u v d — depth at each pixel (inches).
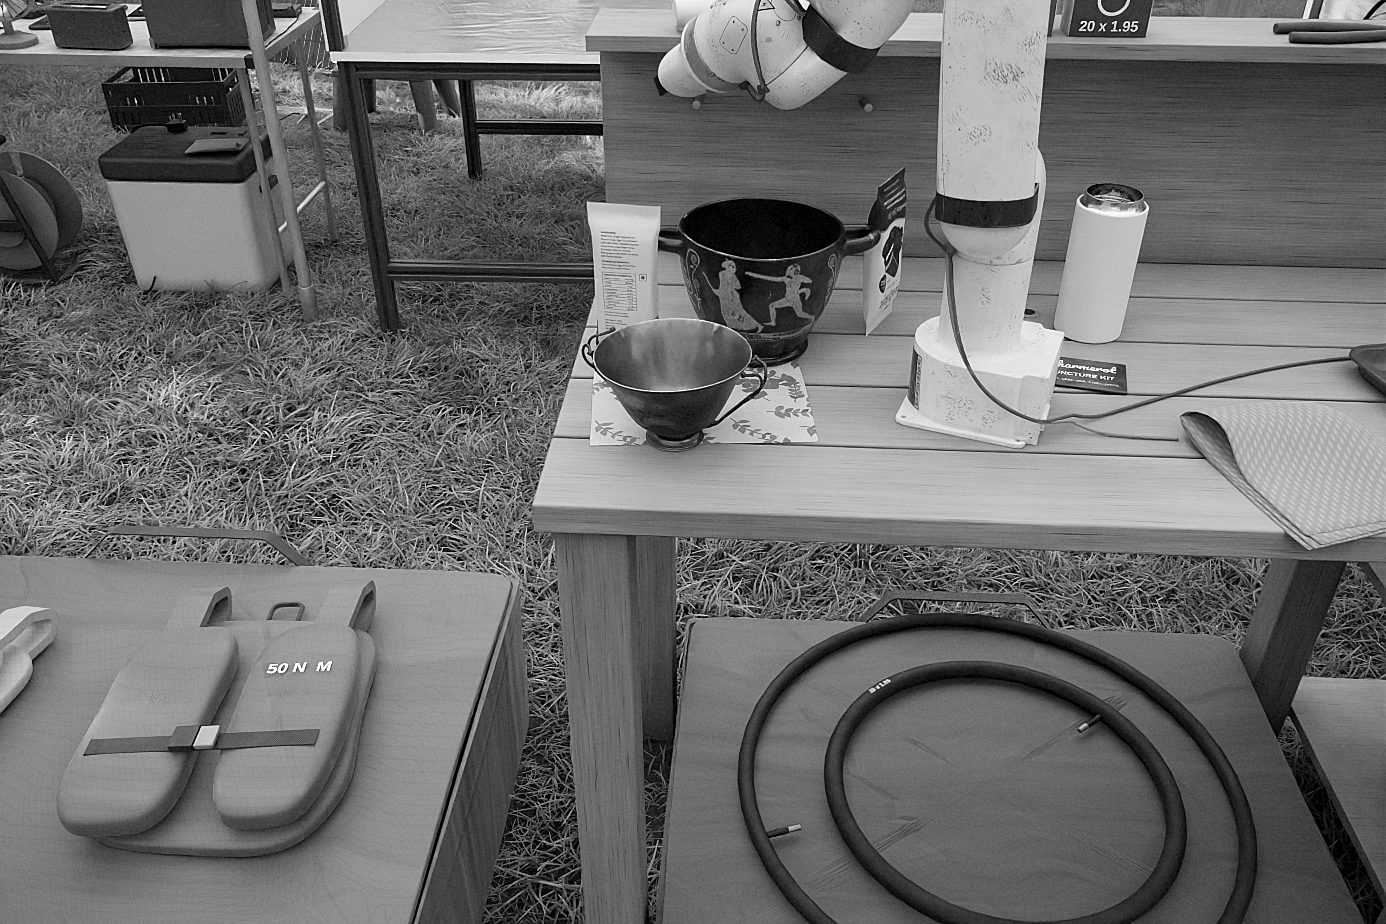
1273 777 63.65
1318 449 43.78
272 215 125.67
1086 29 50.20
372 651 64.28
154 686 59.16
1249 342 52.34
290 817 53.38
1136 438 45.65
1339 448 43.68
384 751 59.92
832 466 43.96
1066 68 54.35
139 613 68.78
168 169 125.59
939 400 45.51
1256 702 68.36
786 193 58.46
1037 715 67.45
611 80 55.87
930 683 69.60
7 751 59.88
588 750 49.47
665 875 58.40
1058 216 58.31
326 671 59.64
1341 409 47.50
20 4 116.43
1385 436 45.80
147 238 130.36
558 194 154.96
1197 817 61.39
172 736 55.57
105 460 104.50
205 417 108.14
